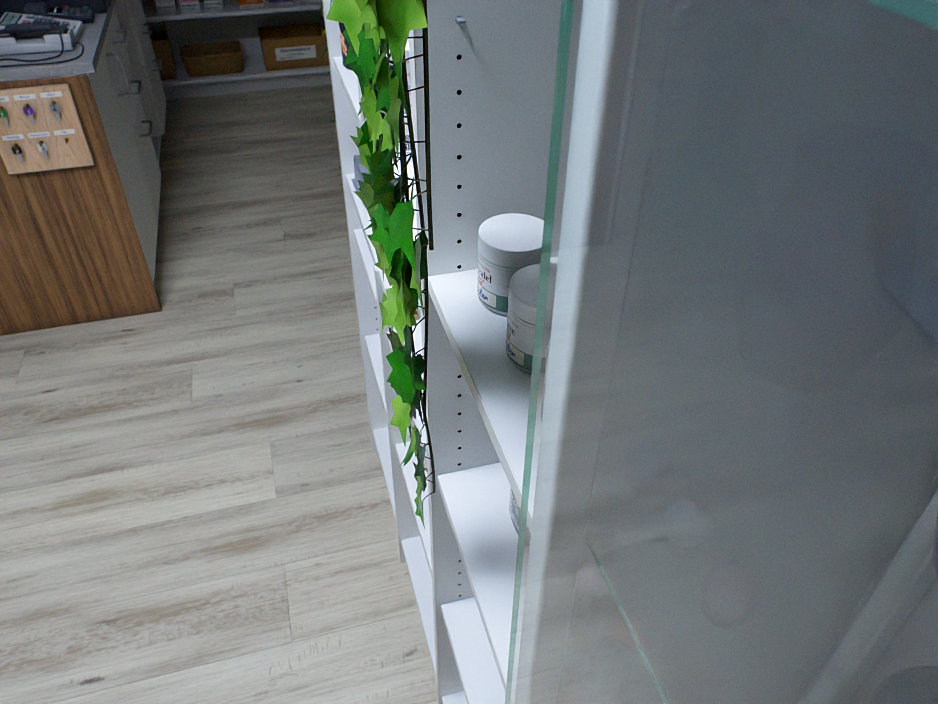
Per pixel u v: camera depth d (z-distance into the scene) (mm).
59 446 2036
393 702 1500
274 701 1502
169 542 1795
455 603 1222
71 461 1994
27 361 2310
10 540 1799
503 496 988
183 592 1691
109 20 2368
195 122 3720
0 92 1960
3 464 1986
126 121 2481
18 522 1840
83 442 2047
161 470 1970
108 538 1804
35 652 1581
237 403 2167
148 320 2471
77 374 2263
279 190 3171
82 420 2112
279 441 2051
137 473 1962
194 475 1957
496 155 741
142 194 2540
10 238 2221
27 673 1546
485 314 756
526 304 637
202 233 2899
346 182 1506
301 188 3185
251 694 1513
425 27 406
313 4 3840
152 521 1843
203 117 3768
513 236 721
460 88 688
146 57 3231
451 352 887
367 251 1512
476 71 682
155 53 3808
